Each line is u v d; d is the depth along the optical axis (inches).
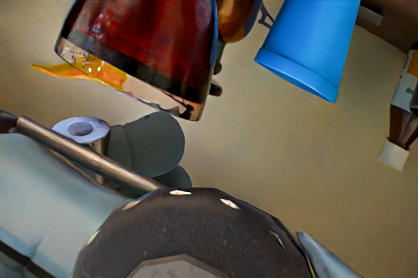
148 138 4.37
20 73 21.84
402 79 17.29
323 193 20.89
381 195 20.64
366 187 20.68
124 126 4.36
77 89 21.61
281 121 20.81
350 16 12.53
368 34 20.11
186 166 21.40
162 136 4.46
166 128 4.51
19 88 21.91
